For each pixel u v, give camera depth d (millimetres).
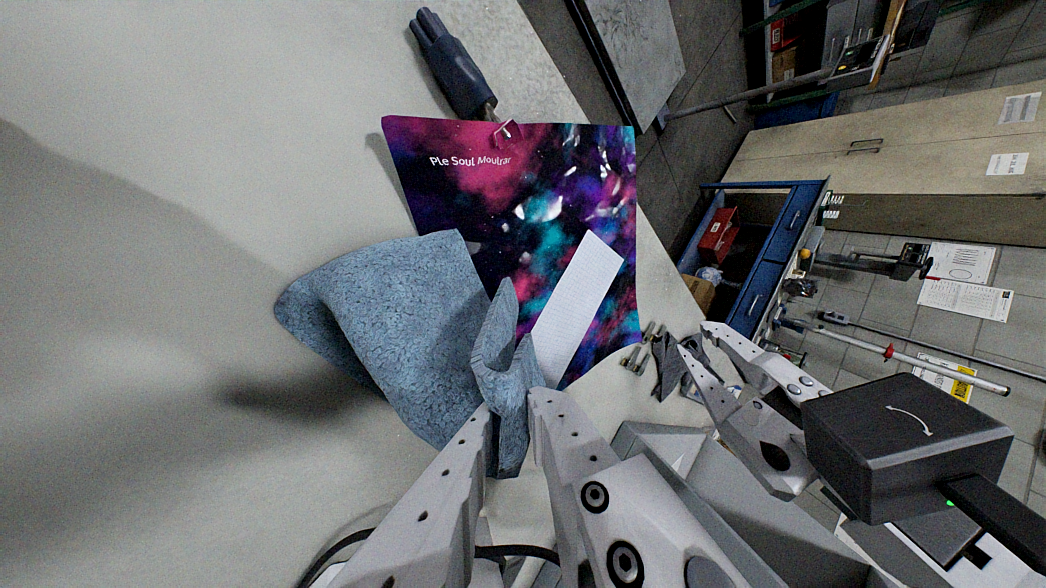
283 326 112
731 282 1932
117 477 94
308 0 93
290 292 105
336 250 116
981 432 64
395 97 115
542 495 289
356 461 147
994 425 64
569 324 234
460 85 115
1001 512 61
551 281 206
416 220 131
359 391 138
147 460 97
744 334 1337
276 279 107
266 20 88
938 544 81
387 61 110
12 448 79
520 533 282
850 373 1426
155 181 83
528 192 166
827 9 1568
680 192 1977
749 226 2227
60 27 68
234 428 110
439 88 125
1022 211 1160
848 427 77
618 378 331
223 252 96
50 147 71
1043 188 1080
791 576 510
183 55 80
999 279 1272
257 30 88
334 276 100
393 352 91
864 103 2244
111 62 73
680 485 295
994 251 1330
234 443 112
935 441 66
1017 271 1249
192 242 91
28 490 83
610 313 274
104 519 94
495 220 159
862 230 1725
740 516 599
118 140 77
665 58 1330
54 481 85
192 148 86
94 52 71
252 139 93
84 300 80
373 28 105
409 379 89
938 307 1350
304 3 92
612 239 242
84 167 75
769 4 1718
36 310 76
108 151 76
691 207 2165
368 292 98
